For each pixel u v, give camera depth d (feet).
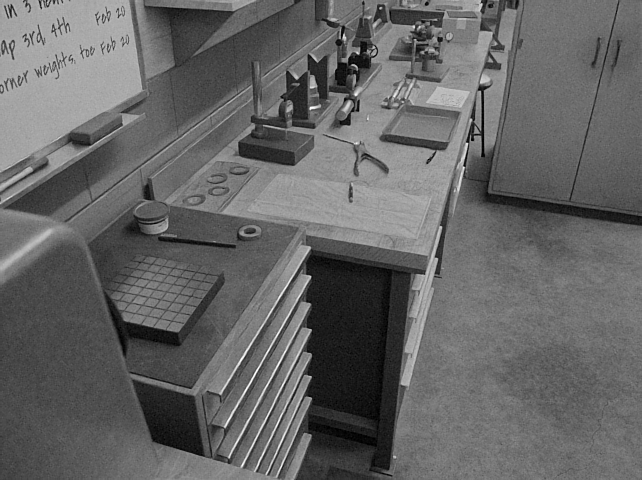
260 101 5.958
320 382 6.246
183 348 3.397
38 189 3.891
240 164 5.909
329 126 6.852
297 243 4.449
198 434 3.276
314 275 5.513
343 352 5.914
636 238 10.380
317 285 5.564
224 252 4.252
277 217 5.055
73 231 1.053
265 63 7.240
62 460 1.110
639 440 6.629
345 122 6.863
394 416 5.816
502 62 20.028
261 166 5.917
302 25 8.274
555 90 9.887
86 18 3.988
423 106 7.132
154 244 4.335
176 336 3.368
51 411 1.056
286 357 4.666
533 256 9.866
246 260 4.168
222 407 3.508
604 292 9.024
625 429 6.767
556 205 11.074
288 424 4.790
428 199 5.343
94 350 1.156
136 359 3.315
